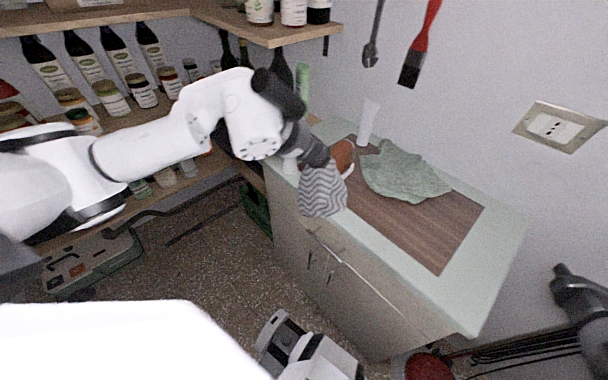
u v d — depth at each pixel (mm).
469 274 488
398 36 621
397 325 631
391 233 549
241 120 292
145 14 730
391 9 602
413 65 601
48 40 842
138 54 1039
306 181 592
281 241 1054
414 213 593
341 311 921
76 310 61
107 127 913
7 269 105
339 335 1141
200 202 1683
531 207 591
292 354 588
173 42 1103
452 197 635
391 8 601
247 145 297
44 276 1123
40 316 55
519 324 789
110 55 912
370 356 933
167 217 1584
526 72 477
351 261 644
